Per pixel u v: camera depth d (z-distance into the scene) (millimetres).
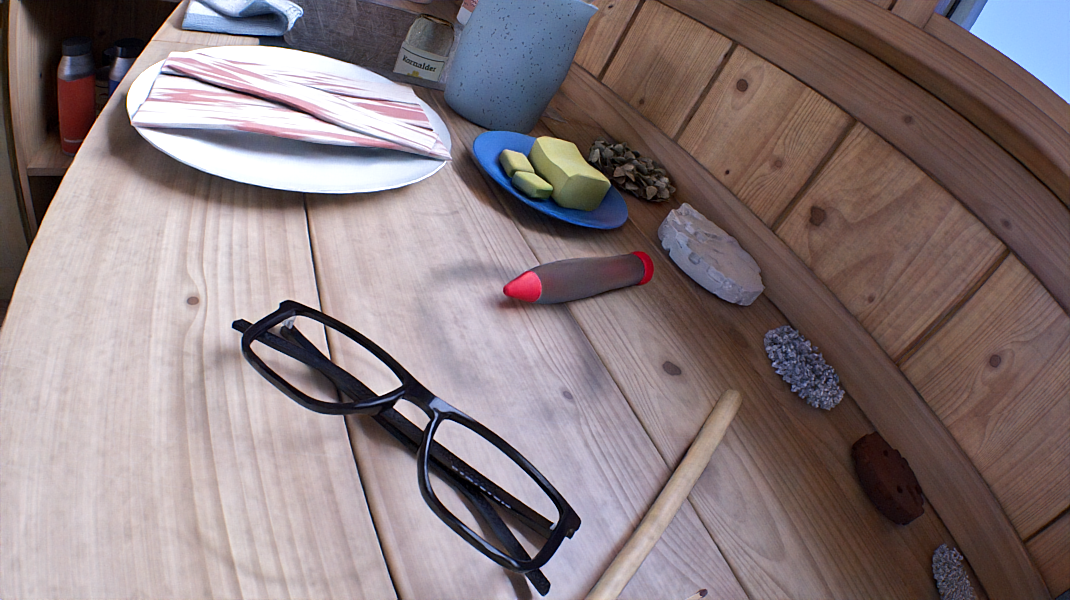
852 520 239
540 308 261
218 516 114
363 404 140
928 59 244
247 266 188
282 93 268
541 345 238
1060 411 219
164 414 126
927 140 302
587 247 339
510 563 124
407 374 163
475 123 424
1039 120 185
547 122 531
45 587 69
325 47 697
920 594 210
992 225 263
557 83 417
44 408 101
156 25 891
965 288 292
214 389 142
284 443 142
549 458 188
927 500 296
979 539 251
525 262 288
